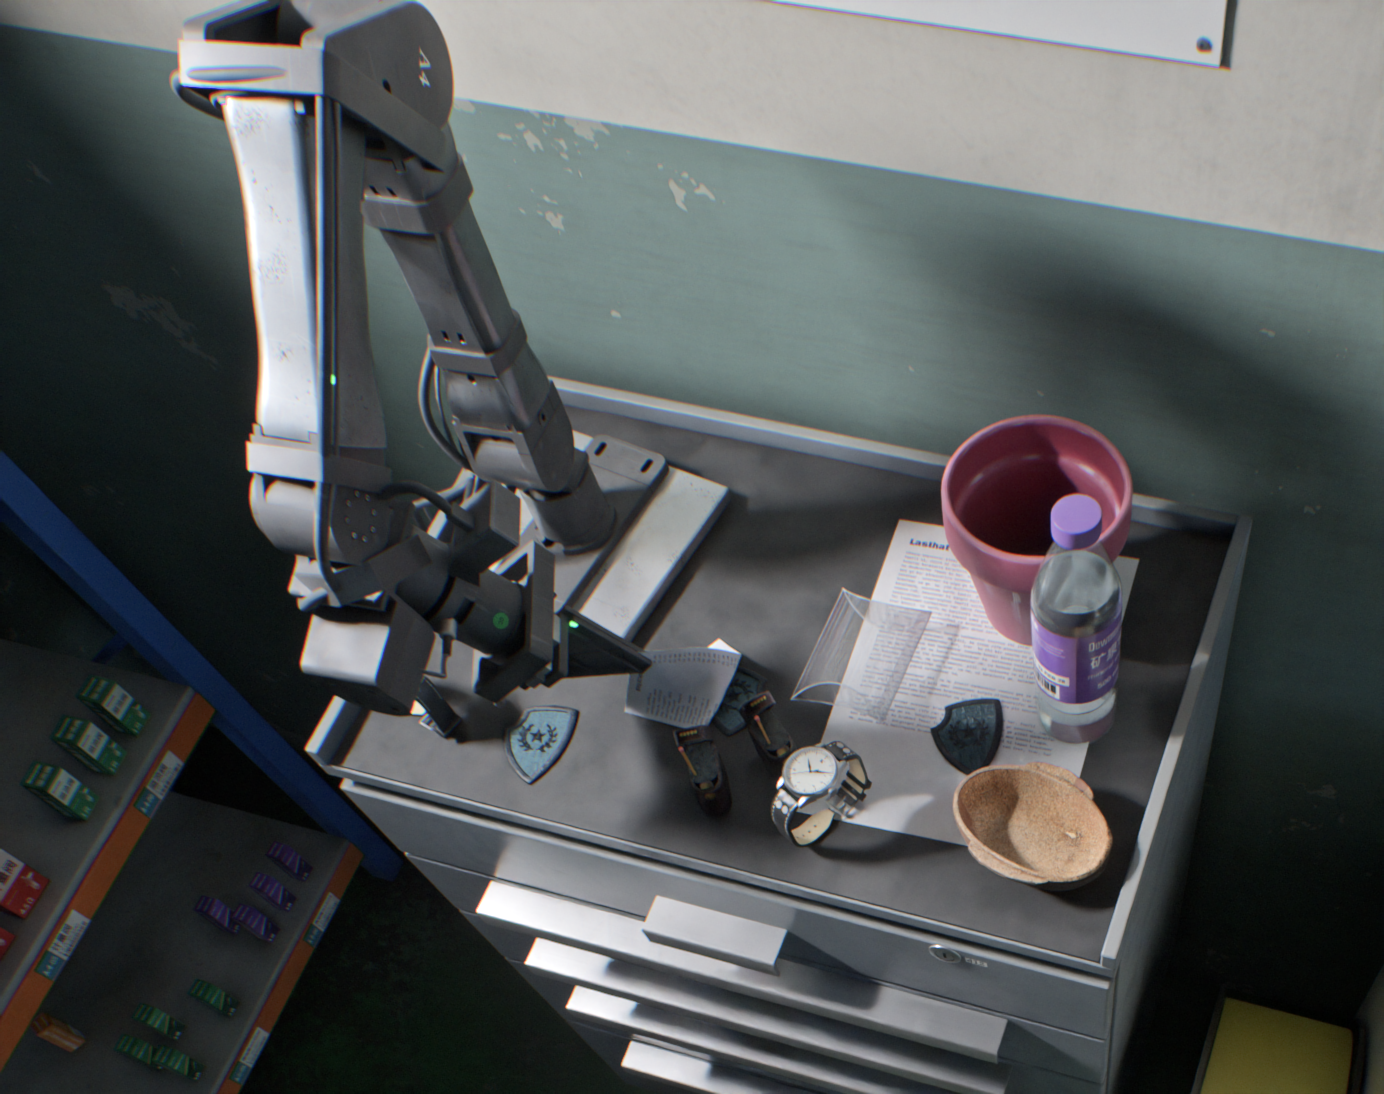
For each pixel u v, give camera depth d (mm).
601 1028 1567
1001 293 974
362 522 814
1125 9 766
